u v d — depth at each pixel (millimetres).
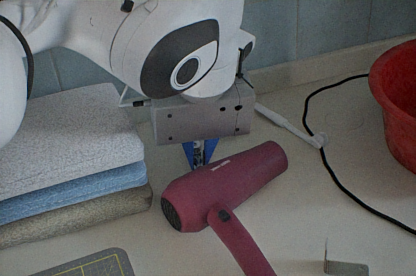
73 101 798
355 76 992
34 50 522
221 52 595
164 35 500
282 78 982
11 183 672
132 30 510
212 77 617
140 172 730
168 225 745
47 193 708
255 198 767
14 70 378
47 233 740
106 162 698
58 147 704
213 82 625
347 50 985
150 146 903
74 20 543
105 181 721
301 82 999
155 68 508
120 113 761
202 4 519
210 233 722
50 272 698
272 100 971
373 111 904
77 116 758
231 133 735
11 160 694
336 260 658
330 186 767
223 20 552
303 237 695
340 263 651
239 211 749
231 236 650
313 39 968
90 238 743
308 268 654
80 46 562
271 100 972
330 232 697
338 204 736
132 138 708
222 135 735
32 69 431
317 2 923
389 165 788
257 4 897
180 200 679
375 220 704
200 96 642
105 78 910
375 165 792
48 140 718
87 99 799
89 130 728
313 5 925
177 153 877
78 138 715
